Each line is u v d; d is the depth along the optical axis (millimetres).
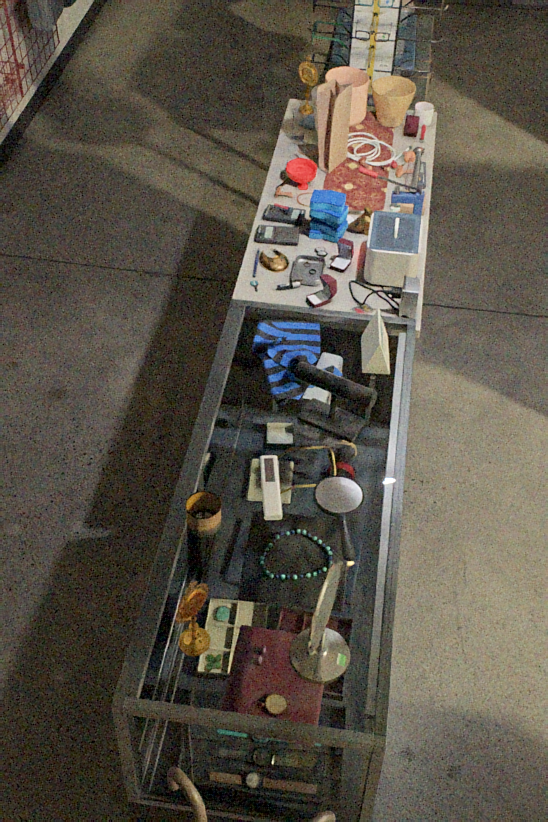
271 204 3047
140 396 3738
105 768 2715
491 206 4722
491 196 4783
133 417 3658
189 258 4368
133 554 3215
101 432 3599
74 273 4265
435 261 4402
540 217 4664
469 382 3845
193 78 5542
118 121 5185
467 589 3156
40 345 3928
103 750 2750
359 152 3305
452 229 4580
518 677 2944
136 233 4489
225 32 5953
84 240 4437
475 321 4111
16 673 2908
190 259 4363
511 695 2902
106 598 3094
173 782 1843
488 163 4994
